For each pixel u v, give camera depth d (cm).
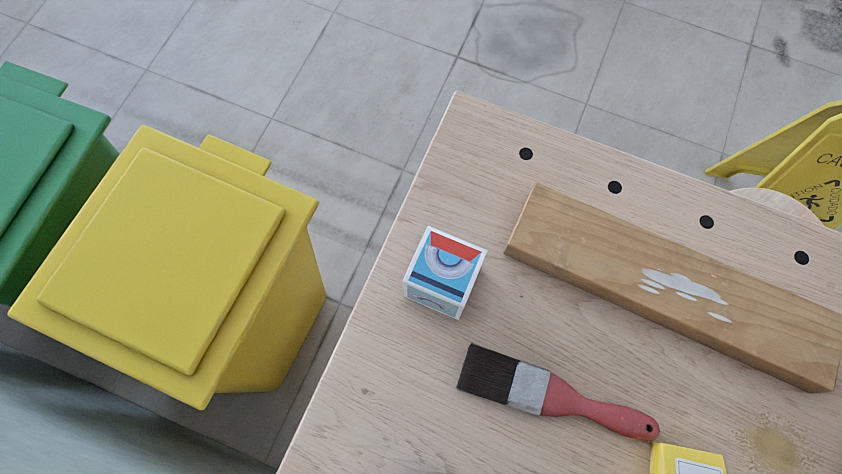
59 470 71.4
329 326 153.6
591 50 186.6
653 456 59.7
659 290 62.4
